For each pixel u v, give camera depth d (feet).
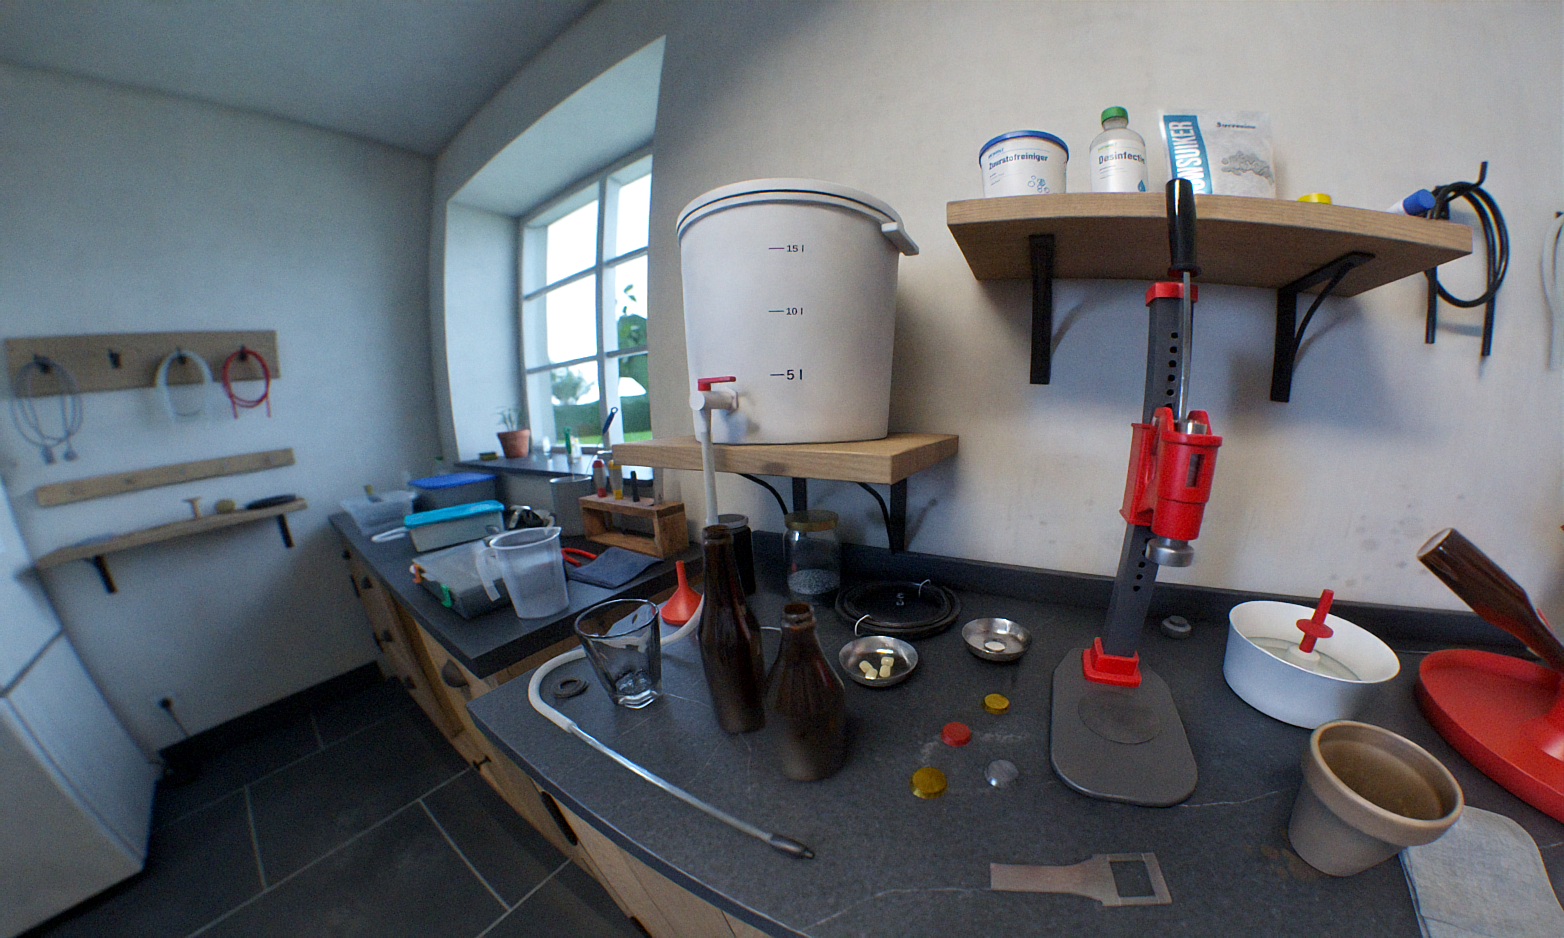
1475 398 1.087
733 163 2.245
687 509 3.109
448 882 2.084
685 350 2.750
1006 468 2.146
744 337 1.381
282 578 3.182
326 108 2.191
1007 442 2.111
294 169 2.364
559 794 0.949
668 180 2.457
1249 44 1.050
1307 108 1.063
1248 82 1.131
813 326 1.387
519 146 3.167
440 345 4.497
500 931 1.852
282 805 2.064
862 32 1.702
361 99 2.318
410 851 2.218
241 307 2.387
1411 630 1.376
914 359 2.182
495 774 2.513
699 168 2.343
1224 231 1.027
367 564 2.432
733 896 0.700
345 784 2.595
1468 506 1.195
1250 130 1.089
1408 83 0.789
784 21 1.819
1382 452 1.364
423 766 3.157
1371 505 1.435
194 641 2.189
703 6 1.950
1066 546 2.122
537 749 1.046
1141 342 1.734
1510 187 0.724
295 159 2.323
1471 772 0.640
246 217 2.119
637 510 2.752
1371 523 1.449
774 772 1.083
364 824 2.280
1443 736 0.795
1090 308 1.782
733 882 0.734
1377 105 0.905
